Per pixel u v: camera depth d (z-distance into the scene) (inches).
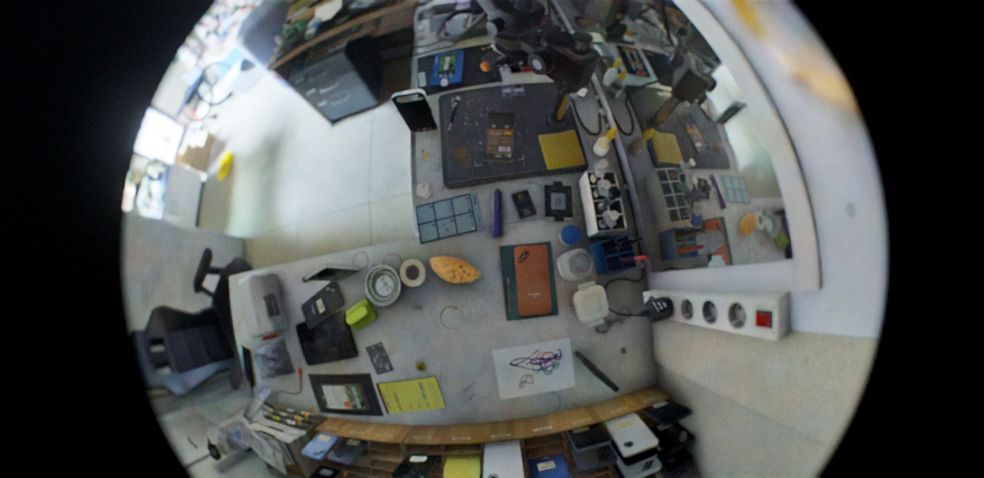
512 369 22.01
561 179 23.66
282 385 21.50
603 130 24.22
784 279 7.38
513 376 21.95
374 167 54.71
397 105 19.72
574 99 24.60
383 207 53.73
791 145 5.39
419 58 25.25
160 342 12.81
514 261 22.83
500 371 22.00
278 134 56.64
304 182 54.66
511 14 12.99
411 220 53.43
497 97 23.92
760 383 8.32
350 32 30.13
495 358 22.12
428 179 23.70
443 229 23.11
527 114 23.70
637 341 22.18
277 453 12.80
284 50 26.95
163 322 14.80
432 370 22.01
